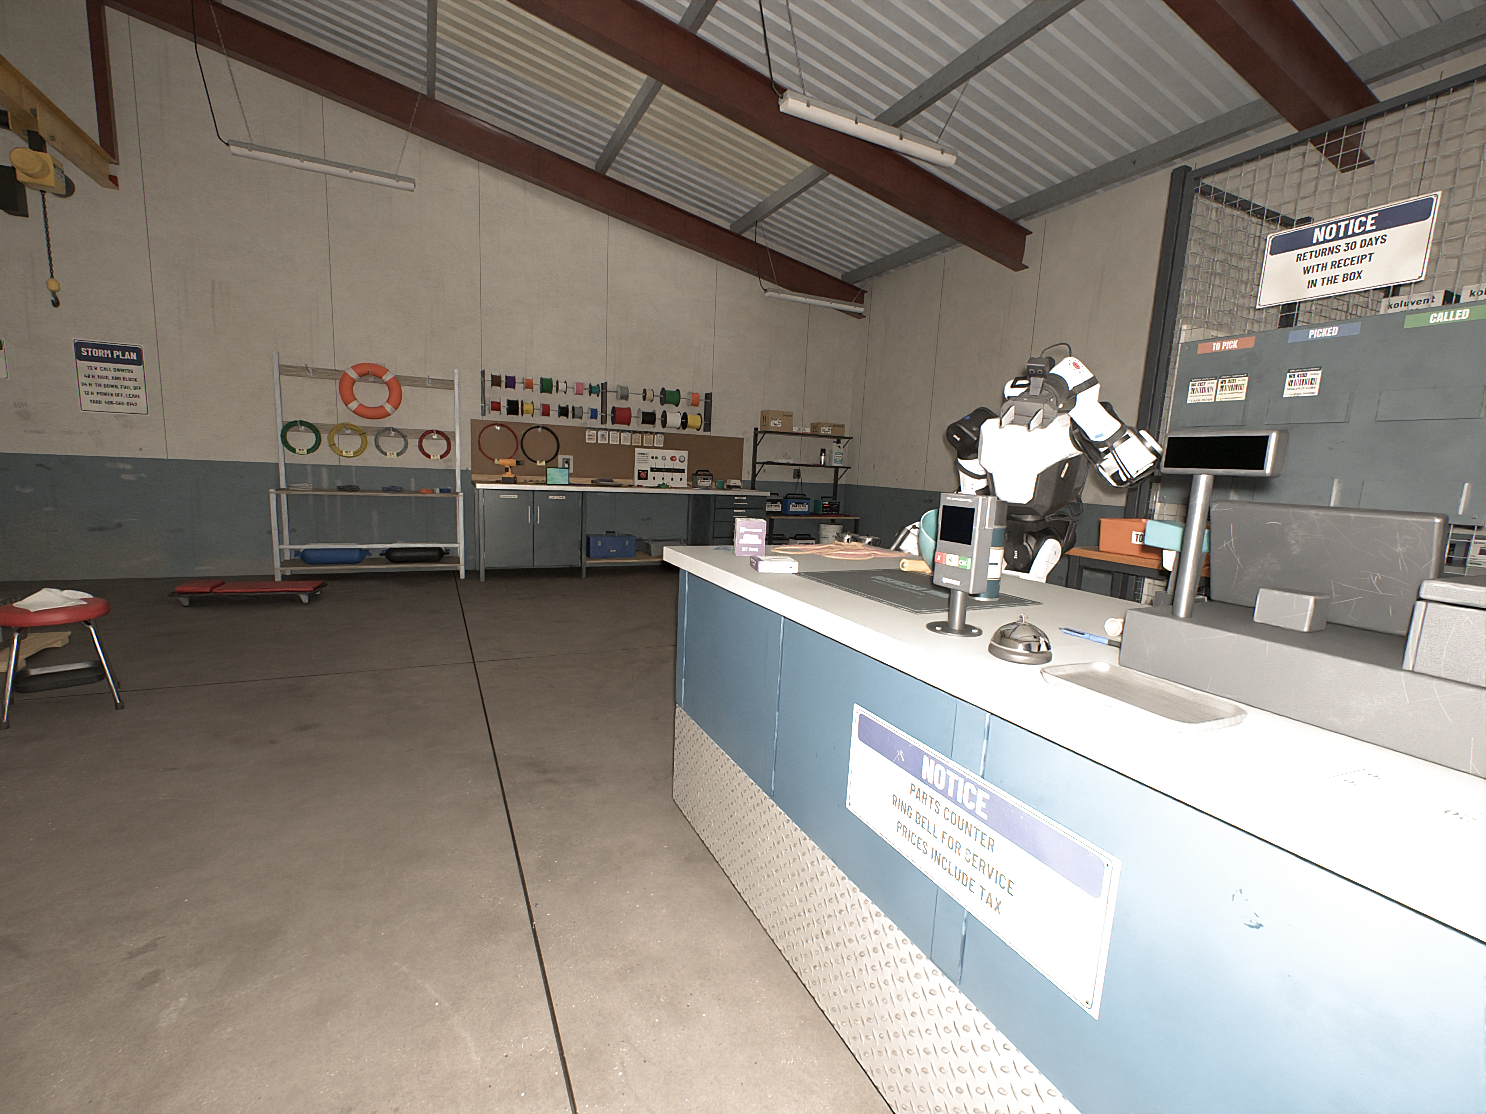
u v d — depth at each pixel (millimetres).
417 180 5782
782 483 7900
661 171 6301
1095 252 5146
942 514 1062
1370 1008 532
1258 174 4134
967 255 6353
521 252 6241
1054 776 798
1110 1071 741
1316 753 634
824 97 4727
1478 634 595
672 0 4122
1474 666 598
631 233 6659
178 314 5222
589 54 4810
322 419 5758
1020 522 2029
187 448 5382
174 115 5026
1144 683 806
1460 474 1943
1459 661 606
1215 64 3738
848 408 8147
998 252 5552
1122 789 720
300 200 5445
